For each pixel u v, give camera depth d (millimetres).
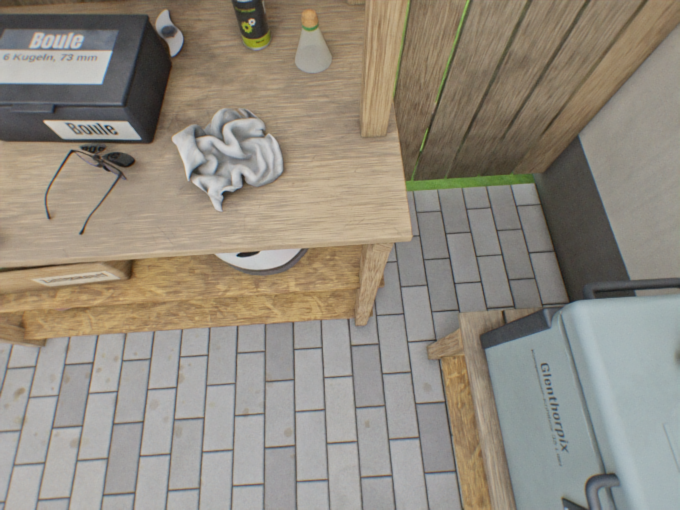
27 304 891
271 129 607
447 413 1231
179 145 524
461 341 912
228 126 551
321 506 1139
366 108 536
